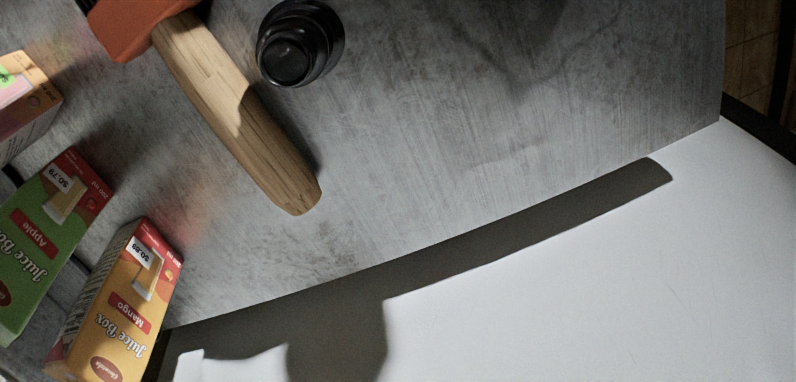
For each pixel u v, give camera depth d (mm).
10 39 119
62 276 225
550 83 187
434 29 165
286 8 146
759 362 127
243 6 146
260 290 252
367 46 166
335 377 246
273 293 255
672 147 287
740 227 195
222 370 284
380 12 157
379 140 196
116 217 200
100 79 149
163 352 383
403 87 180
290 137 188
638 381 162
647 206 254
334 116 185
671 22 168
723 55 183
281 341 292
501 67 179
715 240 200
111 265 161
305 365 264
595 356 187
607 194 282
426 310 268
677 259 207
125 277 166
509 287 255
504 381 201
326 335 282
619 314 201
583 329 205
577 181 230
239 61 161
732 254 185
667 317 182
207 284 244
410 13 159
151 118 168
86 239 207
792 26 935
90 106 156
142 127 170
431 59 174
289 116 181
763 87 1201
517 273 262
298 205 182
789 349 120
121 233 193
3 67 109
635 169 289
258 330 312
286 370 265
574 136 209
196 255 227
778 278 152
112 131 167
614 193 280
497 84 185
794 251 156
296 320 306
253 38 155
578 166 222
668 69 187
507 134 203
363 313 287
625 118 205
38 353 200
